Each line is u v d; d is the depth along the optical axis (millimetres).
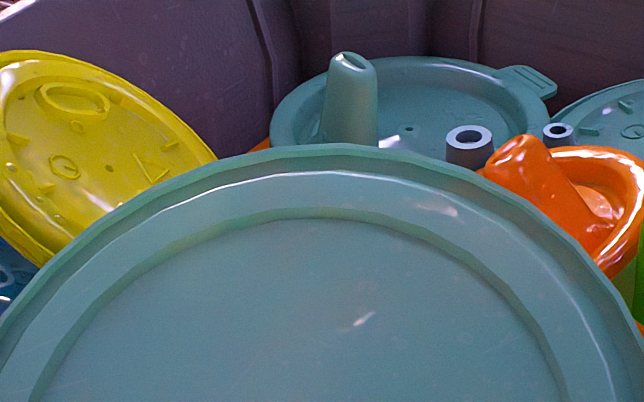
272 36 469
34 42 399
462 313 285
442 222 293
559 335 277
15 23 396
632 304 348
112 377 294
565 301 280
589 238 345
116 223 314
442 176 304
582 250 287
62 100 361
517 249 287
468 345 282
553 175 342
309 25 475
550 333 278
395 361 283
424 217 294
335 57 415
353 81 408
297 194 302
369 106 410
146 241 304
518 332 281
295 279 296
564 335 277
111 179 351
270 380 287
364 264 294
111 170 354
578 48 458
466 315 285
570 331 277
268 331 292
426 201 296
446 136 431
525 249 287
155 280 302
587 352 275
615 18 450
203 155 375
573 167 379
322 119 423
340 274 294
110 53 420
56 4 406
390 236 296
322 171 305
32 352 297
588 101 430
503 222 293
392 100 449
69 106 361
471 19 473
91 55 415
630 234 335
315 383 284
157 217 306
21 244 322
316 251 298
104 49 418
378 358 284
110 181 350
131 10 425
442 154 423
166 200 314
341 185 301
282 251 299
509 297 284
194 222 304
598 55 455
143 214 313
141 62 429
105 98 368
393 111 443
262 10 466
